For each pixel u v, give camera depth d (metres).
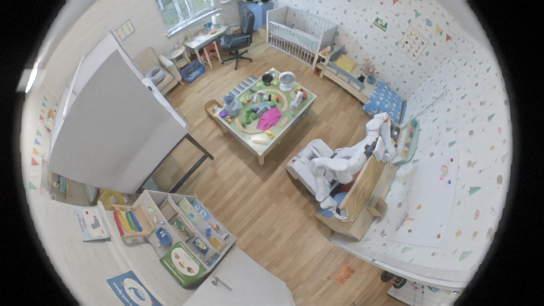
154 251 0.750
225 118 1.808
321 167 1.110
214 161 2.090
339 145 2.176
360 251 0.989
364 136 2.232
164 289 0.497
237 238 1.722
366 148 0.900
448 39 0.603
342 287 1.379
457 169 0.449
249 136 1.724
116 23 1.049
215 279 0.776
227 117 1.717
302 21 2.564
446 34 0.581
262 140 1.707
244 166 2.068
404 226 0.730
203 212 1.767
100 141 0.552
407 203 0.869
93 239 0.311
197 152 2.136
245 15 1.950
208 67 2.781
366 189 1.303
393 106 2.038
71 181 0.686
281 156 2.119
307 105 1.856
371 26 1.664
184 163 2.074
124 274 0.332
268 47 2.998
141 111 0.749
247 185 1.977
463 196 0.302
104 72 0.389
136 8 1.160
